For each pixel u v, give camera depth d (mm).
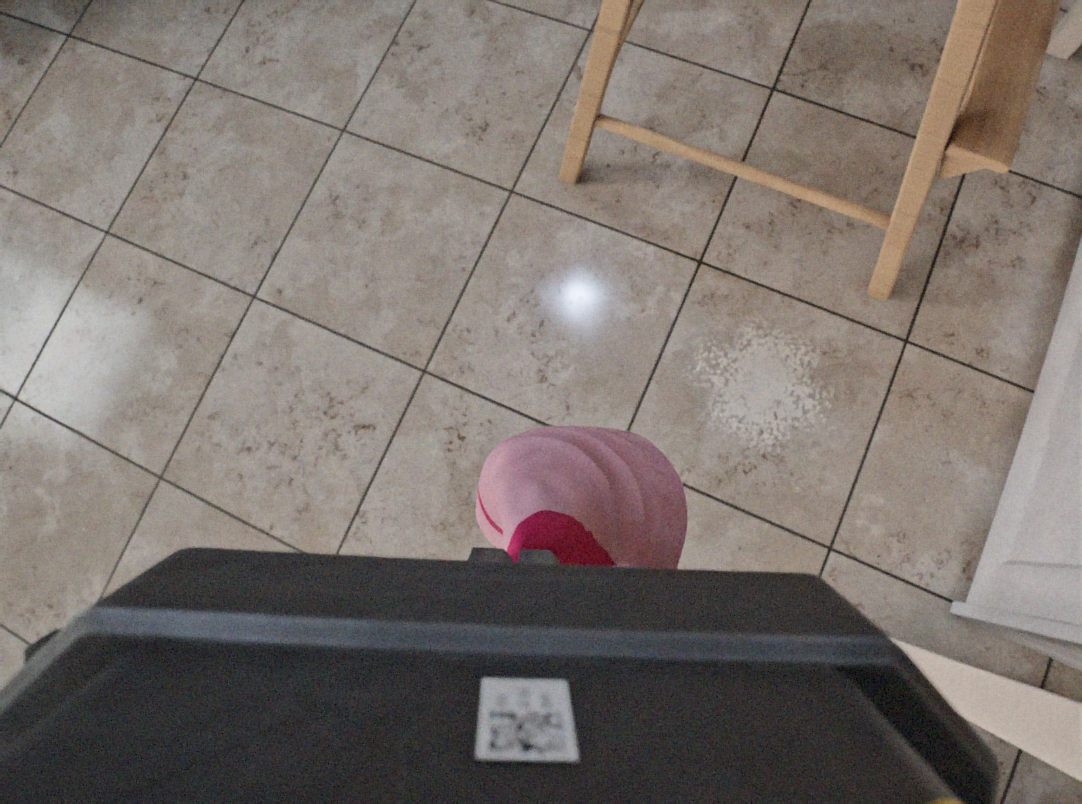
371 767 56
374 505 1095
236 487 1127
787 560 1010
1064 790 905
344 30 1287
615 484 283
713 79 1181
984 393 1026
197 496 1132
